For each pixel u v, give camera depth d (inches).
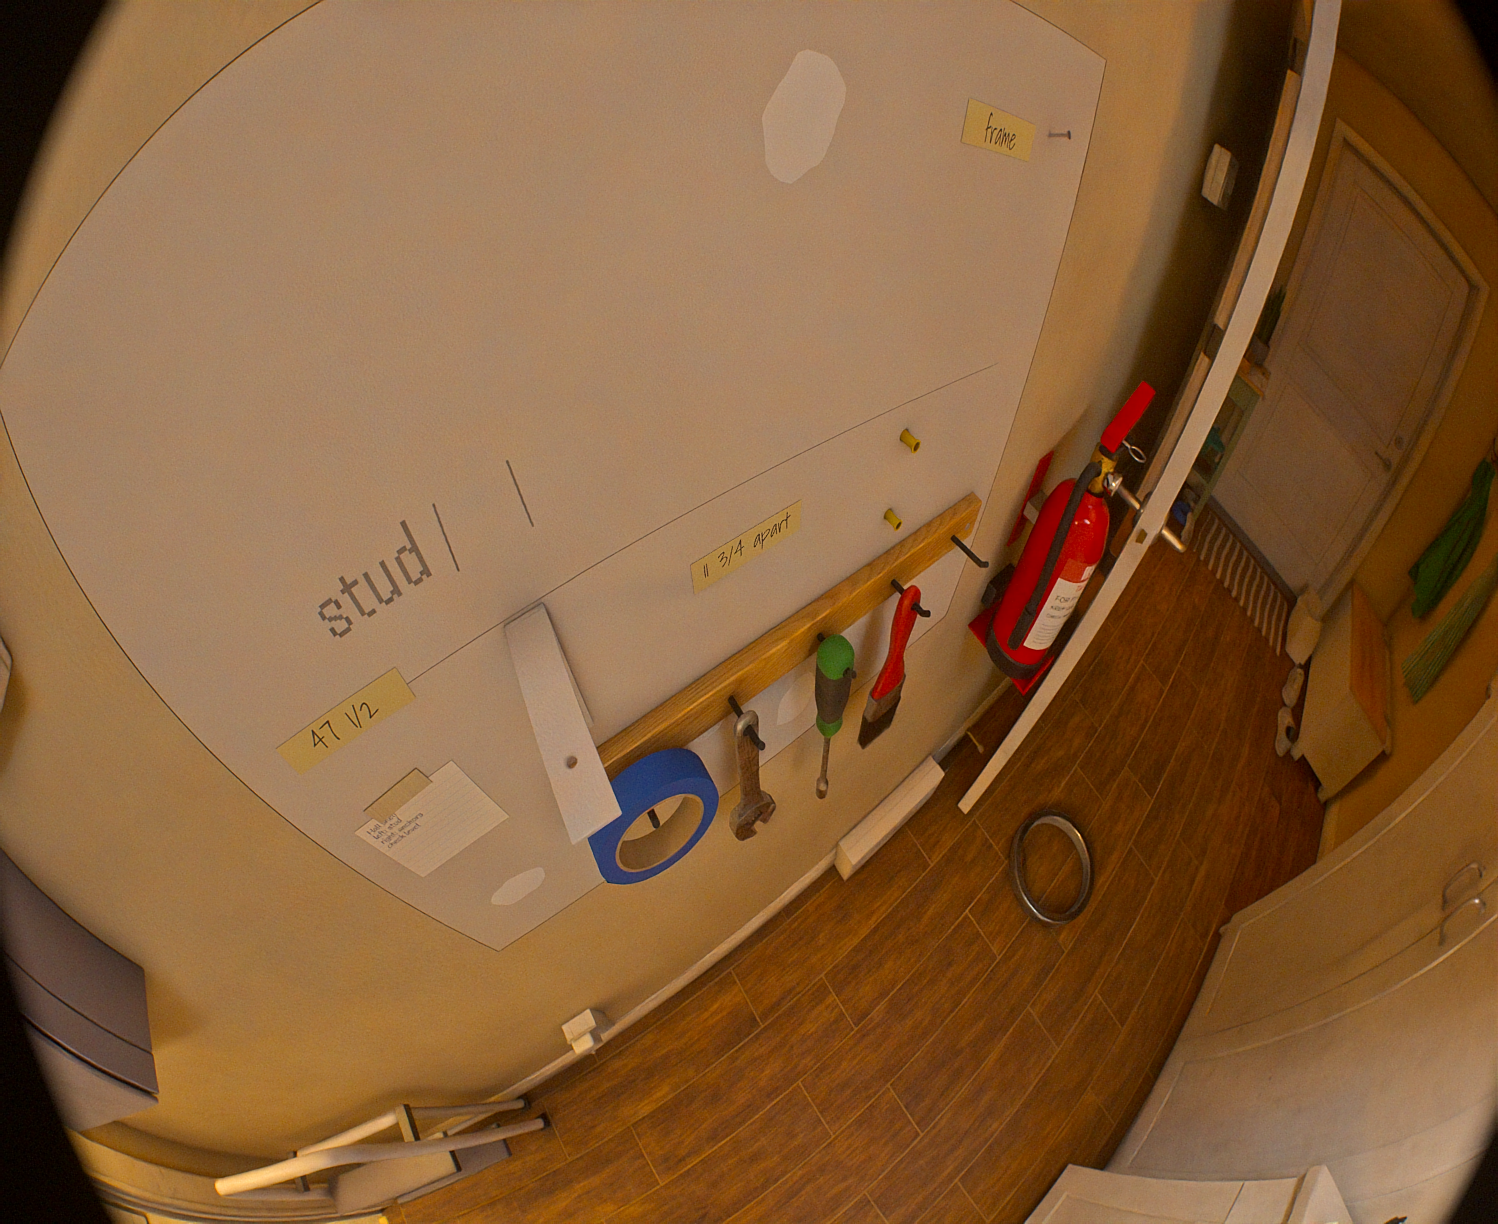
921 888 51.43
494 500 8.03
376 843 10.02
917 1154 36.50
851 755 32.21
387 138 3.87
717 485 11.47
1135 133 12.93
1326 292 51.57
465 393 6.66
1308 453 67.62
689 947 37.33
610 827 13.18
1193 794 56.22
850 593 17.56
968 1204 33.11
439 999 16.79
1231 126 17.95
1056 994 44.34
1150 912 48.16
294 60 2.33
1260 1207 9.79
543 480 8.51
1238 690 65.70
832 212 8.93
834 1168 36.03
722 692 15.66
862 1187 34.91
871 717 22.37
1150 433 44.80
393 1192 17.94
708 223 7.65
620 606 11.65
